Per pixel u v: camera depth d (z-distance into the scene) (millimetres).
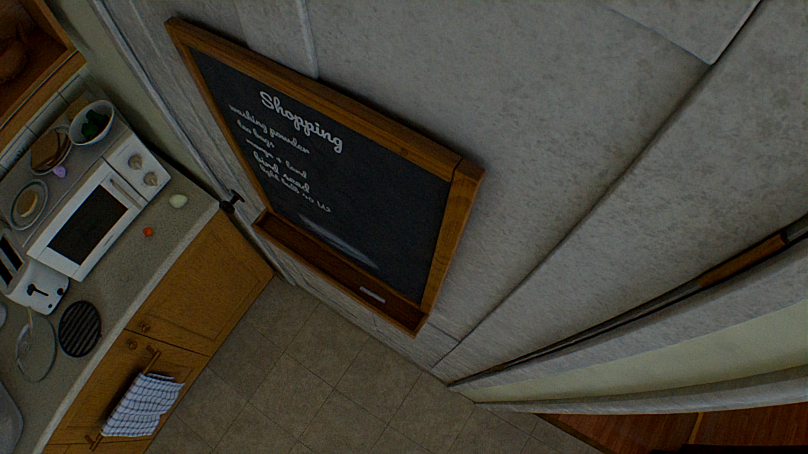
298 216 825
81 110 952
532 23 215
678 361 397
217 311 1567
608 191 282
